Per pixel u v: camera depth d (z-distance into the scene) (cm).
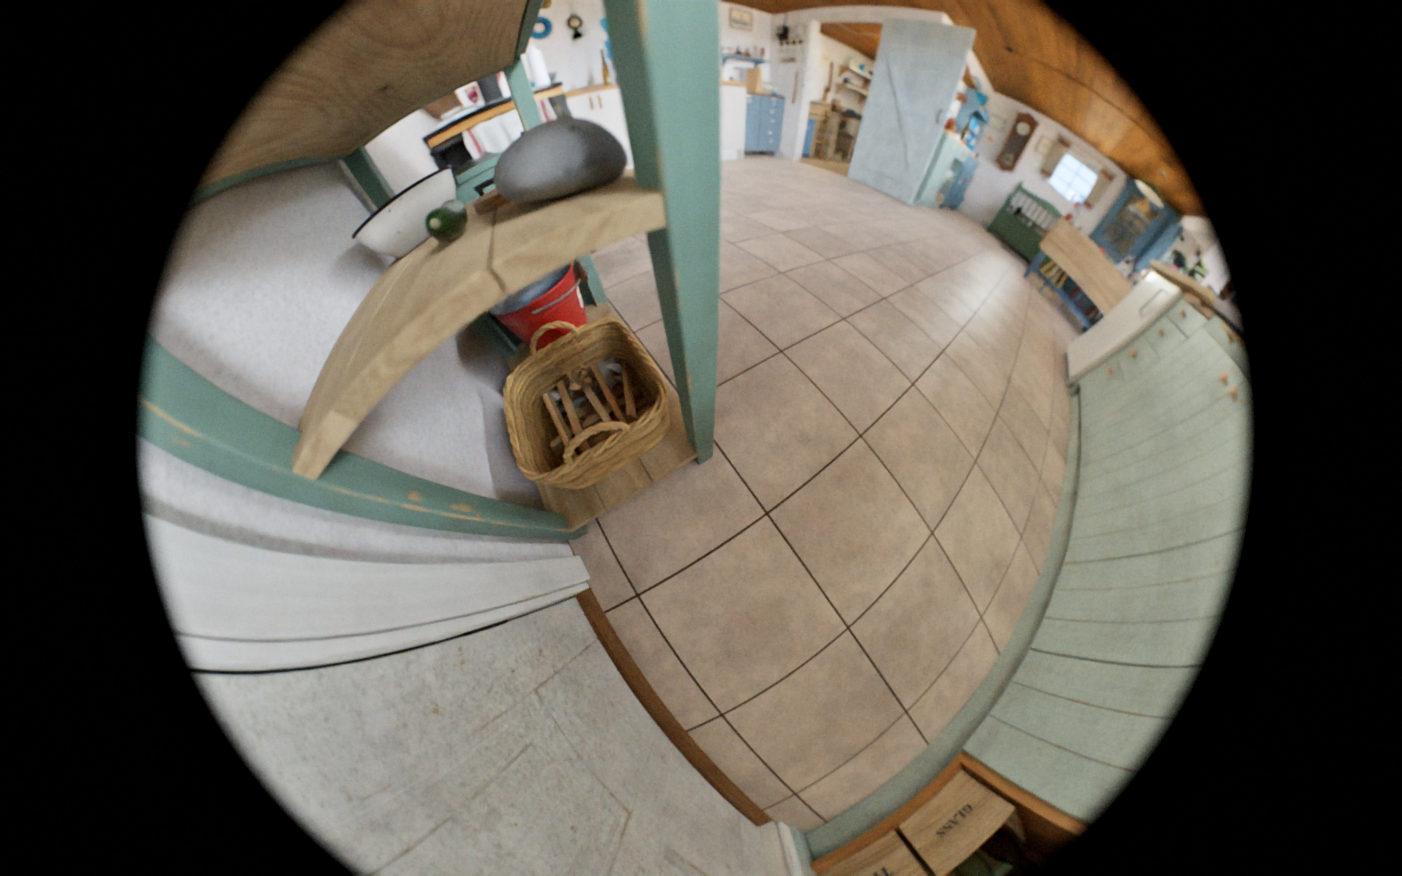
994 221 140.4
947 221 140.8
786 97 142.8
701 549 44.1
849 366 59.5
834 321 66.7
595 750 16.5
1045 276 84.5
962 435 49.1
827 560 41.4
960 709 20.8
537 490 45.8
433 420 24.6
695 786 20.0
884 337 63.9
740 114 144.5
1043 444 44.3
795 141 185.7
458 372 35.2
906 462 47.8
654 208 9.1
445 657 12.1
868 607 36.6
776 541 43.8
